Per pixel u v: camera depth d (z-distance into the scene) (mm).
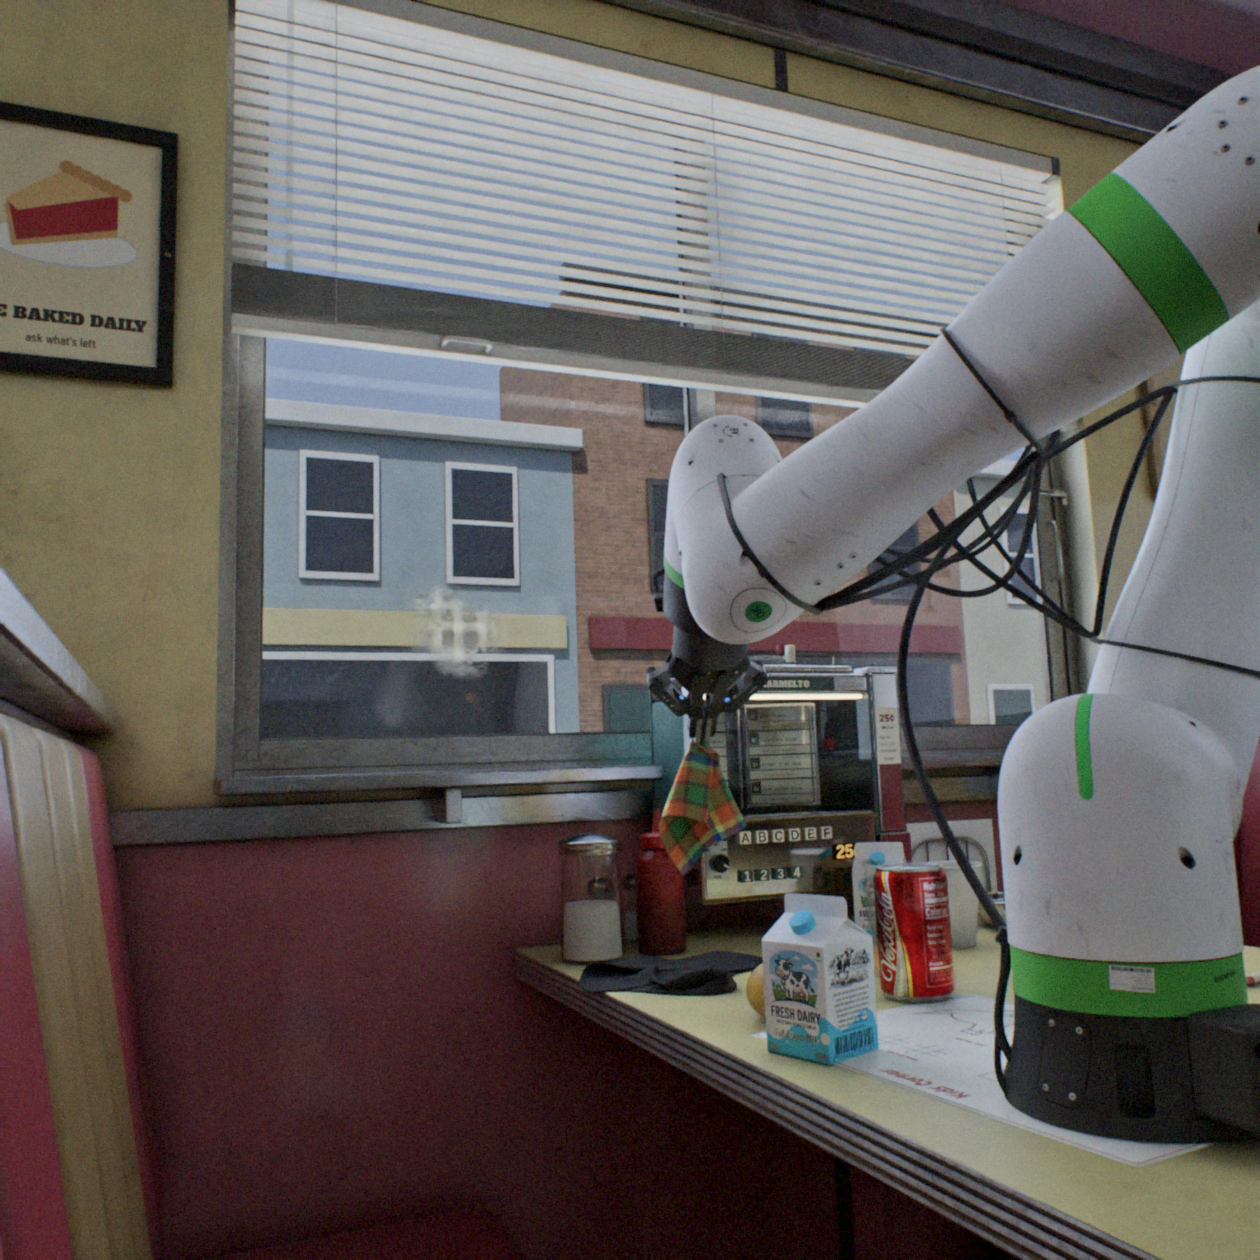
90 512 1243
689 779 1138
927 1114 661
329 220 1422
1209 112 651
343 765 1371
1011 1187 545
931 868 984
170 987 1210
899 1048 814
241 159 1388
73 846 745
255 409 1421
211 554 1288
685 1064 886
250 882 1257
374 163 1445
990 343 712
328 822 1292
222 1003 1228
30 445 1228
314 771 1357
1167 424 1948
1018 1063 671
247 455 1409
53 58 1294
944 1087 714
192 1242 1185
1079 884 639
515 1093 1343
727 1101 1451
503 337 1477
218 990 1228
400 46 1502
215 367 1319
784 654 1502
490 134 1534
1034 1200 529
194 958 1223
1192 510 809
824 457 778
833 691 1413
